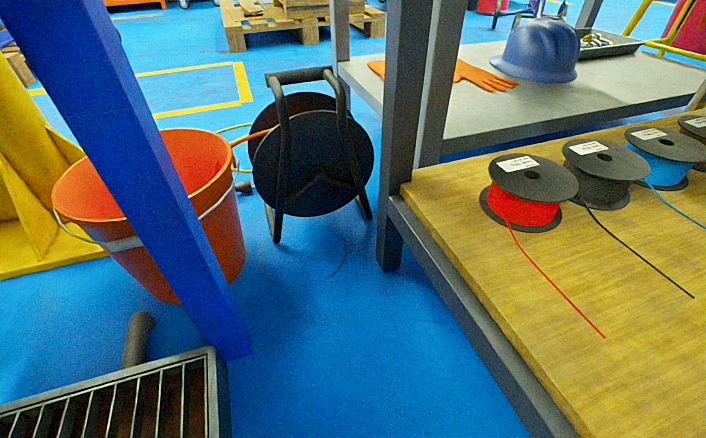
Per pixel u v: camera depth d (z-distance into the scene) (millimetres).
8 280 654
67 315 591
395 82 407
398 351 533
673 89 864
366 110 1249
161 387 431
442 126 637
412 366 513
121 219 420
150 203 303
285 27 1910
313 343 546
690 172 529
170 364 455
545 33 868
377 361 521
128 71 258
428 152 668
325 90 1416
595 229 431
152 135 283
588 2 1256
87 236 722
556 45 861
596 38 1215
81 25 207
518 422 449
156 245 335
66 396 421
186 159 649
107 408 465
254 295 621
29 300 616
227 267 608
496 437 436
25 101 632
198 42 2139
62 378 504
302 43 2043
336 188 696
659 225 434
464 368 509
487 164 556
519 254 401
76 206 506
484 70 957
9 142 620
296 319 581
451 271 408
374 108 855
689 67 1008
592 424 259
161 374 443
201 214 490
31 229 656
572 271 379
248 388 492
